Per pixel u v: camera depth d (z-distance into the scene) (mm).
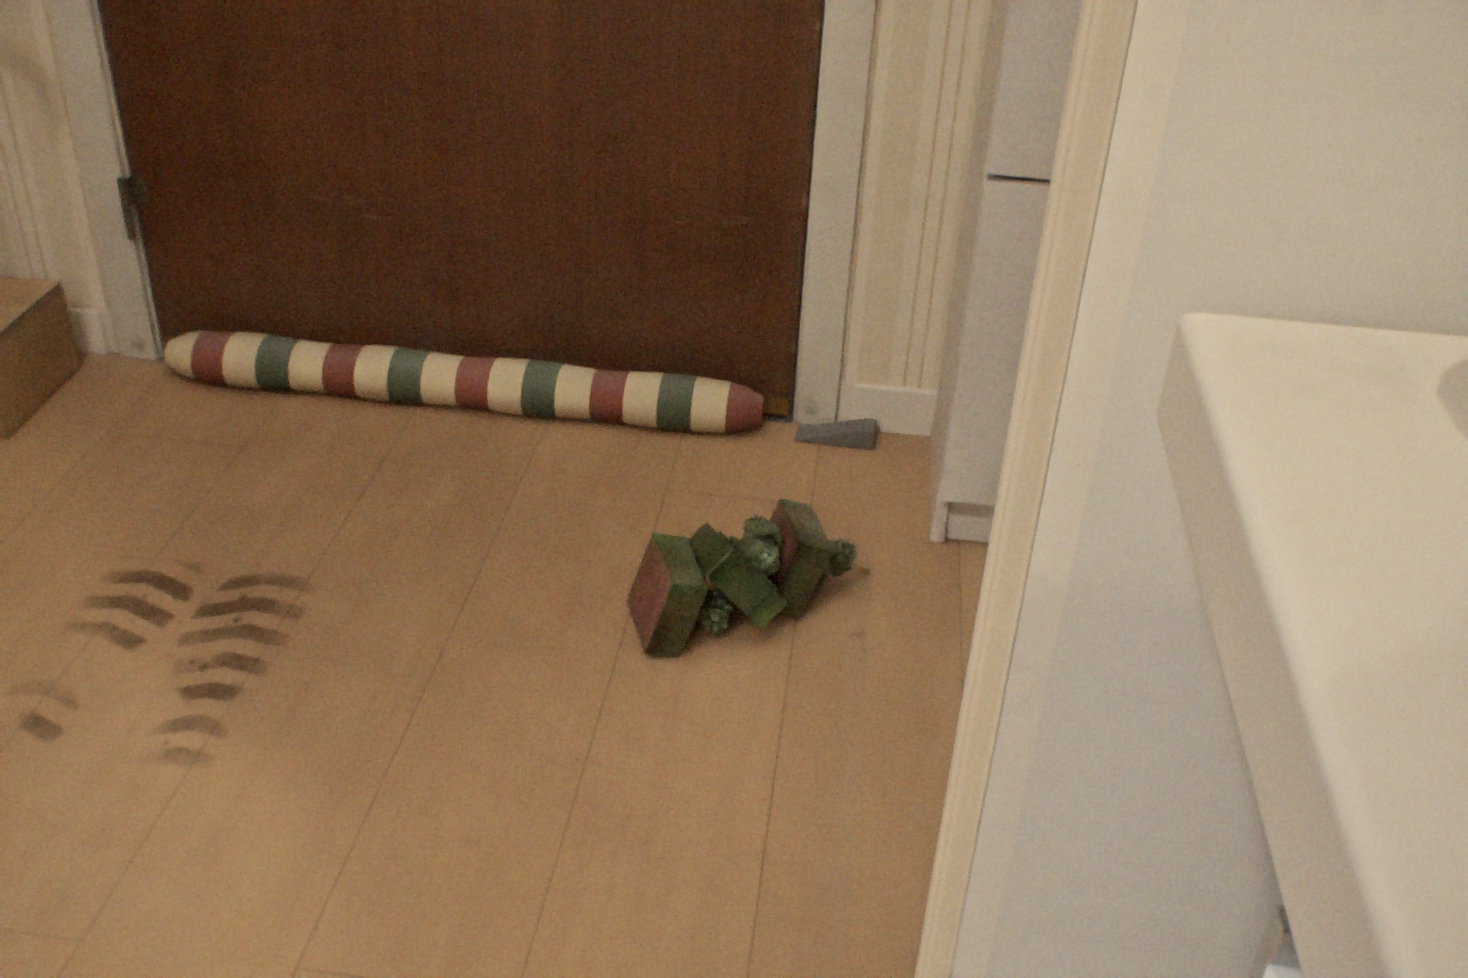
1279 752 240
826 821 1408
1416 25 332
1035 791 470
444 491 1872
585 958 1257
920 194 1872
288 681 1546
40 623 1609
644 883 1332
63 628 1603
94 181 1990
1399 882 197
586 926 1287
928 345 1986
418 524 1806
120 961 1232
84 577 1683
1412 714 227
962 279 1731
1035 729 457
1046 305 444
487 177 1931
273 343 2044
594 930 1283
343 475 1894
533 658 1597
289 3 1837
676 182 1903
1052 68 1475
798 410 2051
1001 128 1514
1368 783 213
